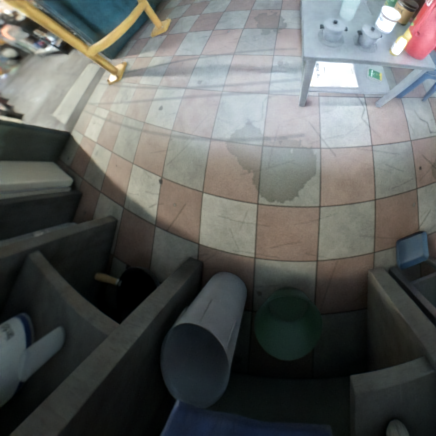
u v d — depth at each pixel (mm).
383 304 184
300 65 957
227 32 1138
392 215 471
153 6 1411
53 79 867
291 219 504
